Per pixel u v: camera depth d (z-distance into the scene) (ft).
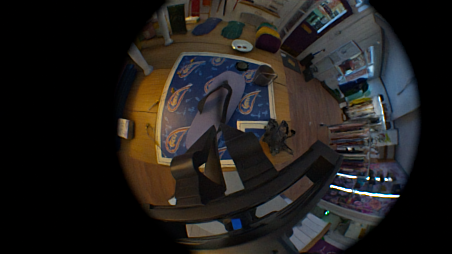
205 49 0.670
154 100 0.344
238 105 0.787
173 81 0.472
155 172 0.978
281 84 1.127
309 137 5.115
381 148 4.423
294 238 0.763
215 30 0.753
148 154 0.233
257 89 0.920
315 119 5.850
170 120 0.440
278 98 1.041
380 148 4.581
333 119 8.101
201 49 0.643
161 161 0.311
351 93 8.156
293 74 5.611
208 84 0.668
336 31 2.763
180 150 0.449
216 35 0.757
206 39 0.678
